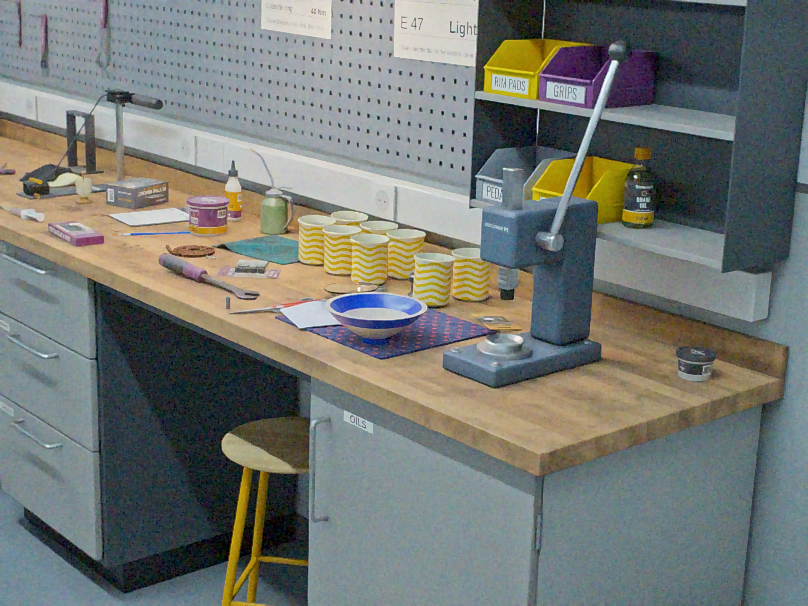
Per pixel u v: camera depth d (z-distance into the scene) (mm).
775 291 2494
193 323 2845
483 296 2934
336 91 3380
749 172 2316
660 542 2413
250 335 2684
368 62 3268
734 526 2557
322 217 3239
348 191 3340
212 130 3871
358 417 2491
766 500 2580
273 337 2641
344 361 2511
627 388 2412
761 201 2357
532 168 2865
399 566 2463
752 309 2475
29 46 4644
